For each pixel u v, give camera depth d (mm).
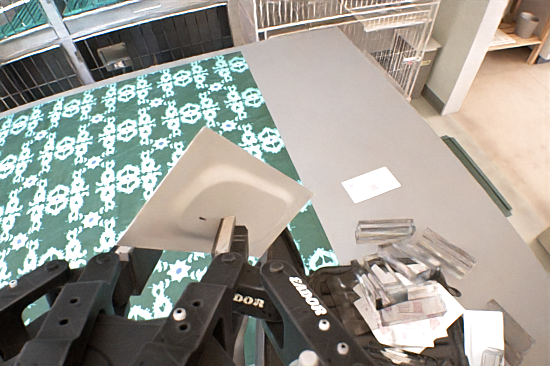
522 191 1546
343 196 662
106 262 113
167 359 65
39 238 640
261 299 110
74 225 656
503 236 582
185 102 881
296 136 775
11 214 683
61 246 626
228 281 104
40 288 98
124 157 767
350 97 852
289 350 93
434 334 464
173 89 922
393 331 472
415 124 777
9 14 1059
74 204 690
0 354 86
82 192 709
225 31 1551
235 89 902
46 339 70
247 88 901
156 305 546
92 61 1234
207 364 74
